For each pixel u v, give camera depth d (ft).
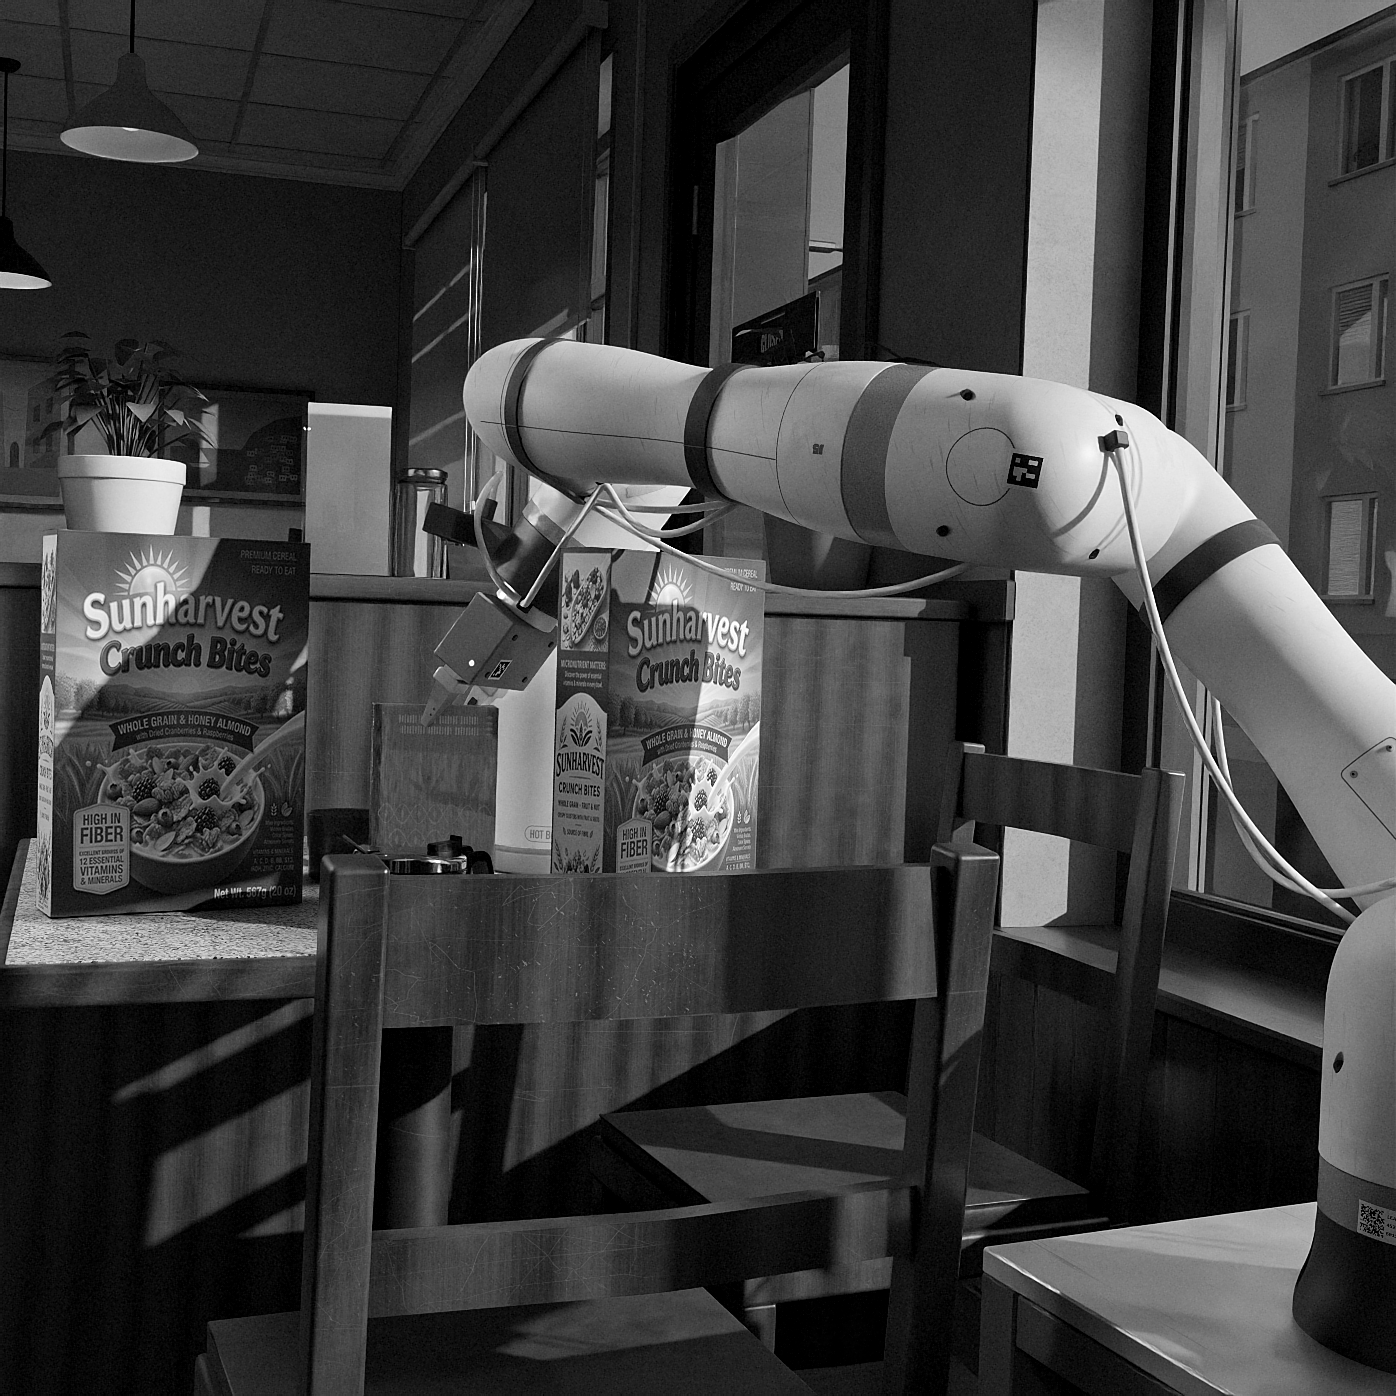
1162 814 5.470
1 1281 6.633
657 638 4.592
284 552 4.706
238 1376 3.930
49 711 4.463
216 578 4.614
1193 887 7.879
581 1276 3.093
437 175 21.655
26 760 6.572
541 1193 7.273
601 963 3.014
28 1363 6.678
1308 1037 5.648
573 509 4.783
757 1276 3.227
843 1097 6.451
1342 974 3.199
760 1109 6.251
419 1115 5.209
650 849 4.614
